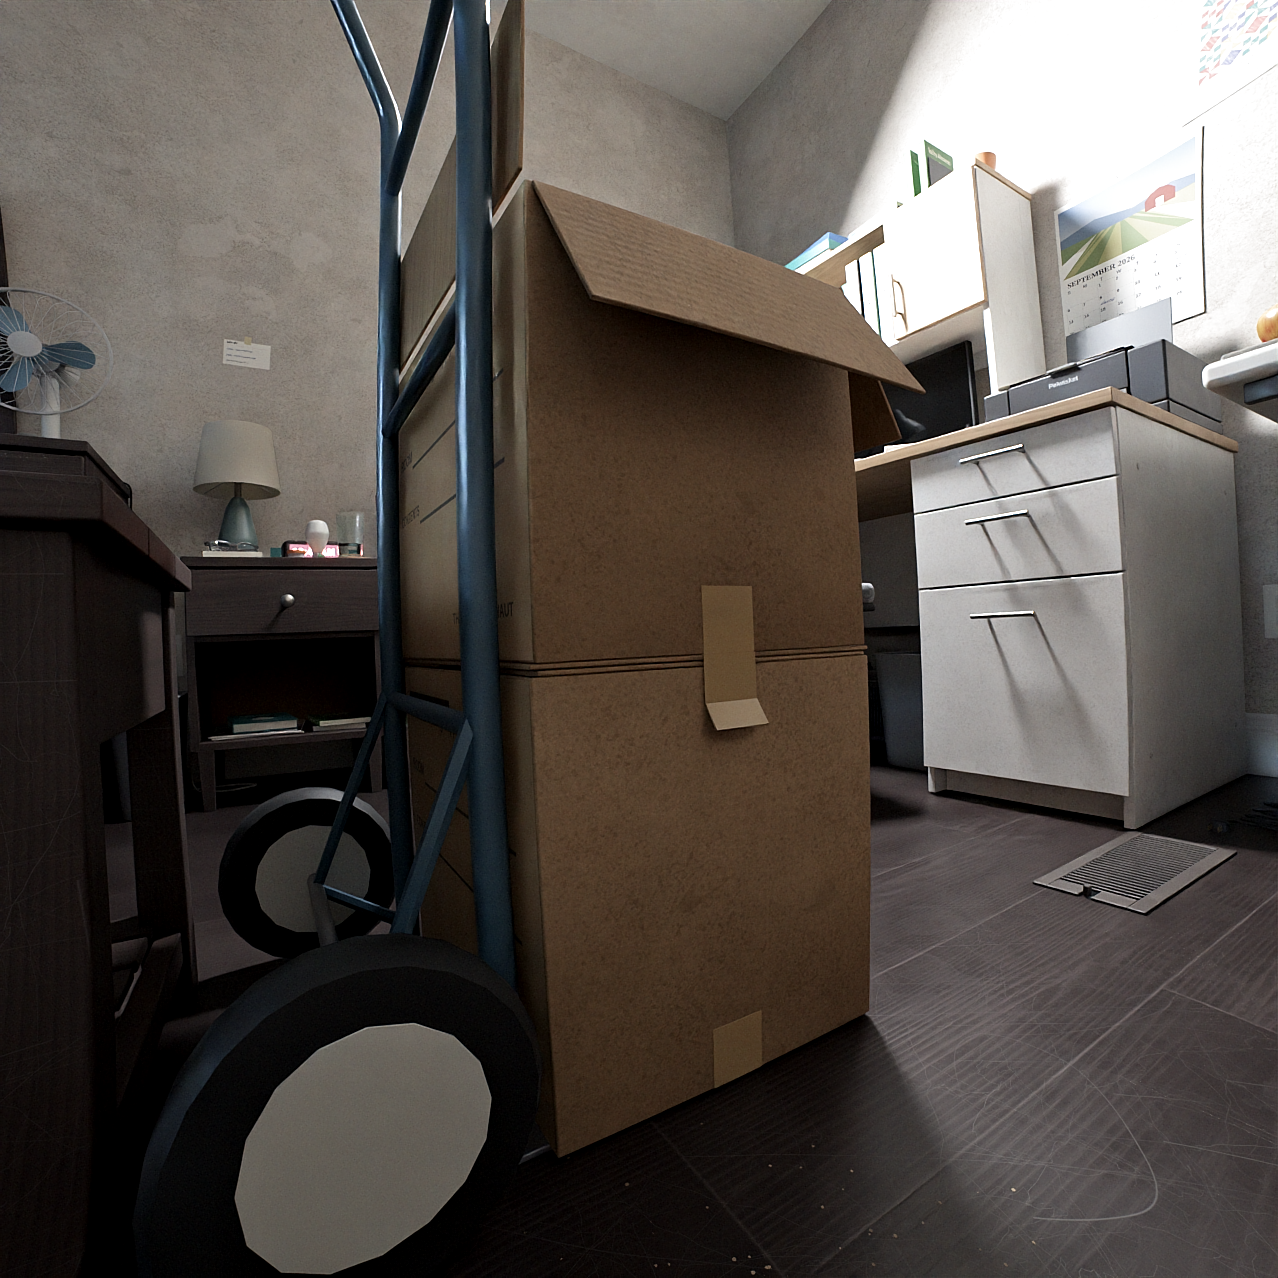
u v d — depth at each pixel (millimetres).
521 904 442
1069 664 1077
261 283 1835
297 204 1885
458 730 425
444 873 636
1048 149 1628
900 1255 338
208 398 1764
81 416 1610
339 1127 304
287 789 1625
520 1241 355
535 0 2195
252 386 1824
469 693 419
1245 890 764
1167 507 1103
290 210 1875
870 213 2145
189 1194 275
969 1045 511
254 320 1825
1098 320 1547
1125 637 996
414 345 671
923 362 1796
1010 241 1589
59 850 299
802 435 542
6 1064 289
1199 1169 387
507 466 444
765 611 514
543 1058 421
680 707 467
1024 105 1676
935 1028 539
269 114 1848
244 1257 284
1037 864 901
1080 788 1063
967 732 1255
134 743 586
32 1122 294
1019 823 1099
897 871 925
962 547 1252
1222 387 896
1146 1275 330
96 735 332
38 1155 295
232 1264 282
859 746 561
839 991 547
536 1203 380
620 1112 434
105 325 1638
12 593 292
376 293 2009
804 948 525
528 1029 365
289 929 684
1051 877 840
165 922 593
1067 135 1588
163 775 597
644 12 2253
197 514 1749
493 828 418
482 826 417
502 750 430
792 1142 421
